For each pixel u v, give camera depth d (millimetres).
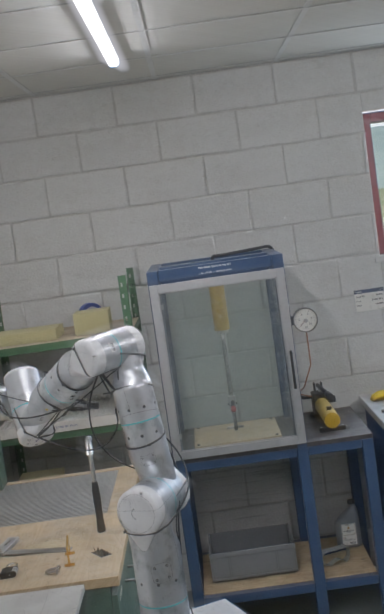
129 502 2419
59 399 2590
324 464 5041
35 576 3025
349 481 5050
